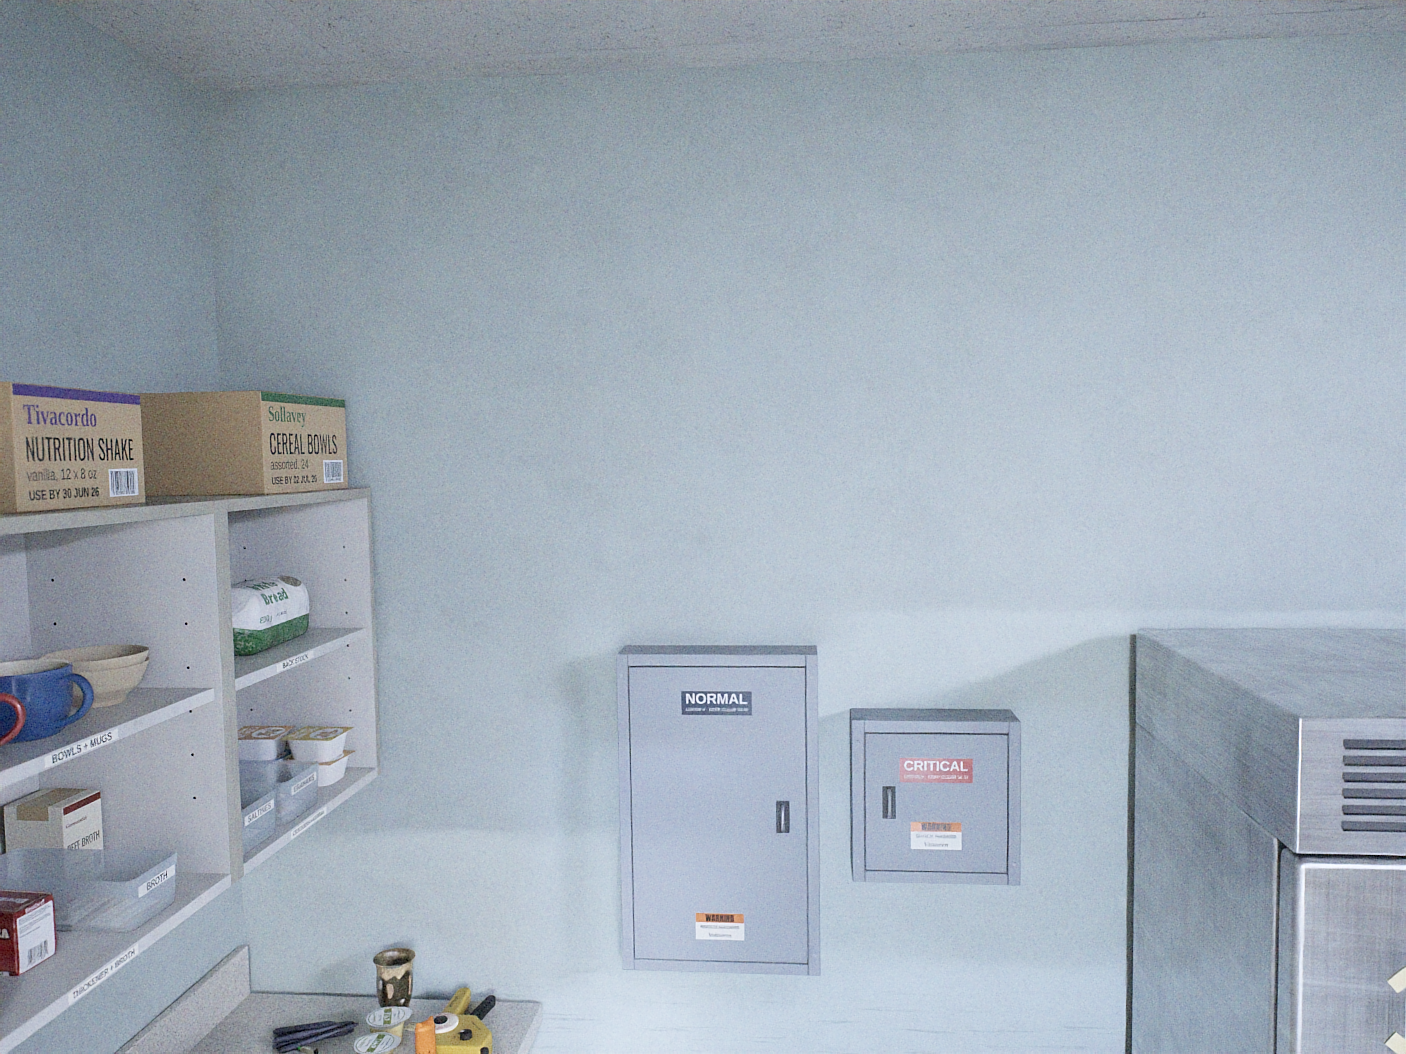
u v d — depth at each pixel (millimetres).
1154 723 1858
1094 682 2023
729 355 2047
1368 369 1937
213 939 2112
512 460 2102
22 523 1178
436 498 2122
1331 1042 1327
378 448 2127
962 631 2040
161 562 1568
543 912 2160
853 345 2023
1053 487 2005
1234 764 1506
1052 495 2007
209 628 1568
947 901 2078
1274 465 1965
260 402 1771
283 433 1840
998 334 1996
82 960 1321
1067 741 2035
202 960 2074
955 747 1956
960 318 2001
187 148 2048
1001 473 2013
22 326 1615
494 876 2164
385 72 2023
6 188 1585
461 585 2129
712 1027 2142
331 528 2102
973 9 1776
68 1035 1701
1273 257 1940
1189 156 1942
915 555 2039
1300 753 1311
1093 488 1999
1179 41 1927
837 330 2024
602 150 2044
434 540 2129
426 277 2094
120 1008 1828
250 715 2145
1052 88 1957
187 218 2046
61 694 1300
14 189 1601
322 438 1976
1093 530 2004
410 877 2182
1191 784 1678
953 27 1850
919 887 2082
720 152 2023
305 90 2092
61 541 1581
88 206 1765
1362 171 1916
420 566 2135
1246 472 1970
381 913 2193
